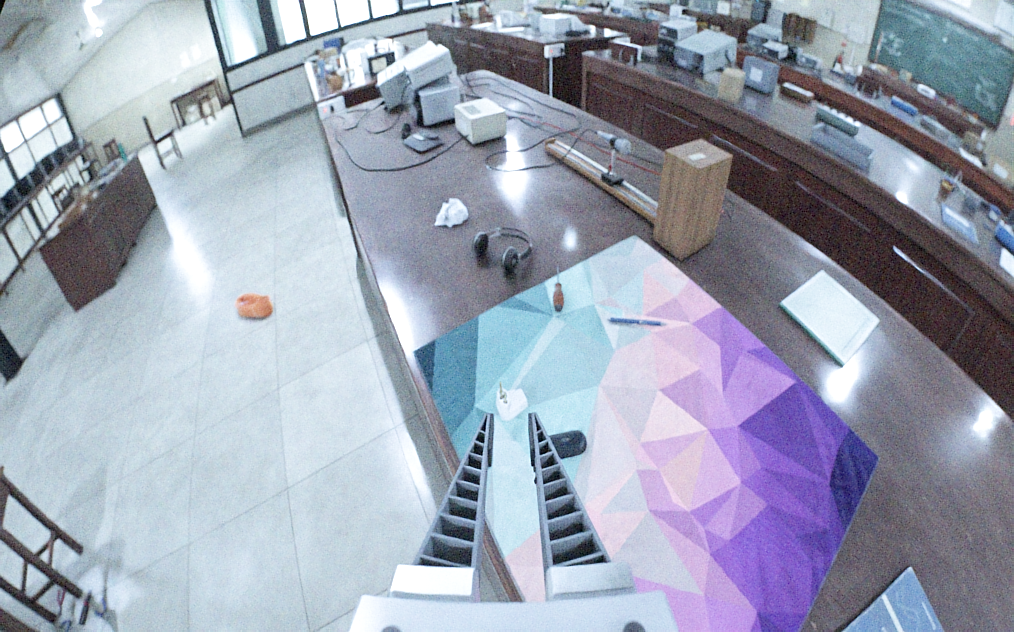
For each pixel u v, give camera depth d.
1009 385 0.943
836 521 0.497
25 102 3.844
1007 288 0.889
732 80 1.953
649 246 1.012
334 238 2.928
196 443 1.680
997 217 1.201
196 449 1.656
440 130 1.714
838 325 0.778
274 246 2.945
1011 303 0.884
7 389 1.920
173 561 1.263
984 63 3.523
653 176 1.303
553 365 0.758
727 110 2.013
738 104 2.013
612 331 0.811
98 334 2.354
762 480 0.565
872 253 1.496
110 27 5.199
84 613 1.010
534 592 0.491
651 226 1.081
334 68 2.850
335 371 1.997
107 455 1.587
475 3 6.826
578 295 0.891
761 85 2.262
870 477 0.532
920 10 4.283
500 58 4.182
